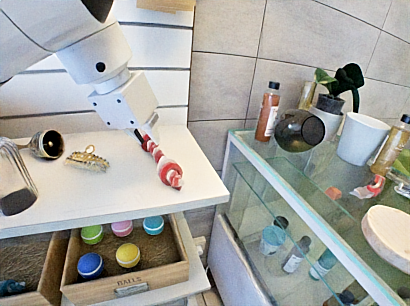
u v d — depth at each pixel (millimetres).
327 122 608
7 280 366
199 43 481
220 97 585
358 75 510
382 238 263
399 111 1048
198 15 442
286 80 634
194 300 732
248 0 459
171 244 565
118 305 434
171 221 598
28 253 462
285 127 476
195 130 615
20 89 367
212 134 645
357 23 608
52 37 121
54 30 117
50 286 384
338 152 553
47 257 407
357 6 571
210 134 642
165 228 613
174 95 511
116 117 275
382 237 265
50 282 388
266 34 526
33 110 398
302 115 452
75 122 450
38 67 361
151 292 474
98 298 418
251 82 594
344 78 510
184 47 454
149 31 408
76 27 125
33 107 395
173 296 473
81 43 185
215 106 595
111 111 268
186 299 705
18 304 334
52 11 105
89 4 115
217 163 717
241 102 620
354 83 541
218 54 513
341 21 582
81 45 186
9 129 396
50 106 409
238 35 502
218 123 631
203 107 583
